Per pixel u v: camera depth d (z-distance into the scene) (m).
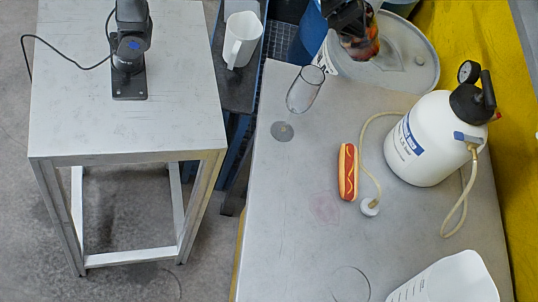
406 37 1.546
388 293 0.936
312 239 0.953
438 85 1.592
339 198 1.020
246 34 1.534
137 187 1.862
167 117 0.990
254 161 1.012
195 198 1.205
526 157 1.099
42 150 0.881
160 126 0.974
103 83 0.992
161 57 1.068
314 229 0.965
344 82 1.205
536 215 1.025
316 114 1.126
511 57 1.233
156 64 1.054
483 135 0.964
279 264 0.907
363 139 1.123
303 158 1.050
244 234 0.920
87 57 1.015
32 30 2.115
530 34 0.814
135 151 0.930
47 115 0.921
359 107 1.173
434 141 0.953
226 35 1.444
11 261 1.601
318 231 0.965
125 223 1.776
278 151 1.042
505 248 1.067
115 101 0.977
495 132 1.237
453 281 0.876
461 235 1.054
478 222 1.085
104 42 1.048
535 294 0.971
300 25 1.971
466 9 1.514
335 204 1.009
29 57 2.038
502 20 1.304
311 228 0.965
